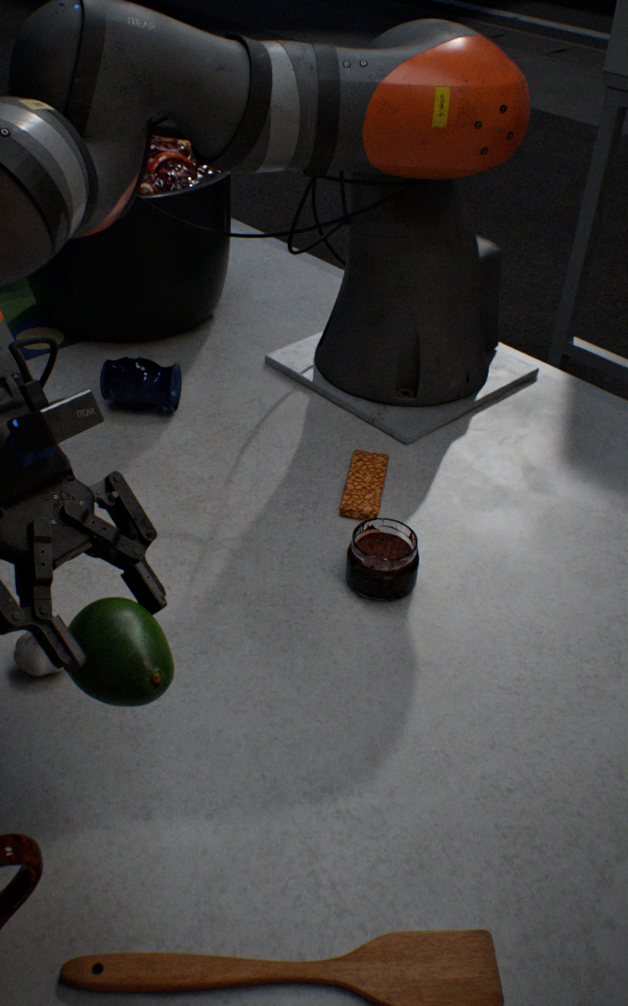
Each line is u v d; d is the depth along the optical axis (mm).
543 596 1007
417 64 1047
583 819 795
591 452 1225
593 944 711
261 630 953
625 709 890
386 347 1254
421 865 757
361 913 725
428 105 1044
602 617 985
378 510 1095
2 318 686
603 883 750
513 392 1339
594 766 838
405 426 1237
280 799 800
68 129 854
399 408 1272
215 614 969
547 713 883
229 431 1238
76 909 720
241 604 982
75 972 675
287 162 1075
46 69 921
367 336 1262
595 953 706
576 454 1221
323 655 929
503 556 1056
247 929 712
